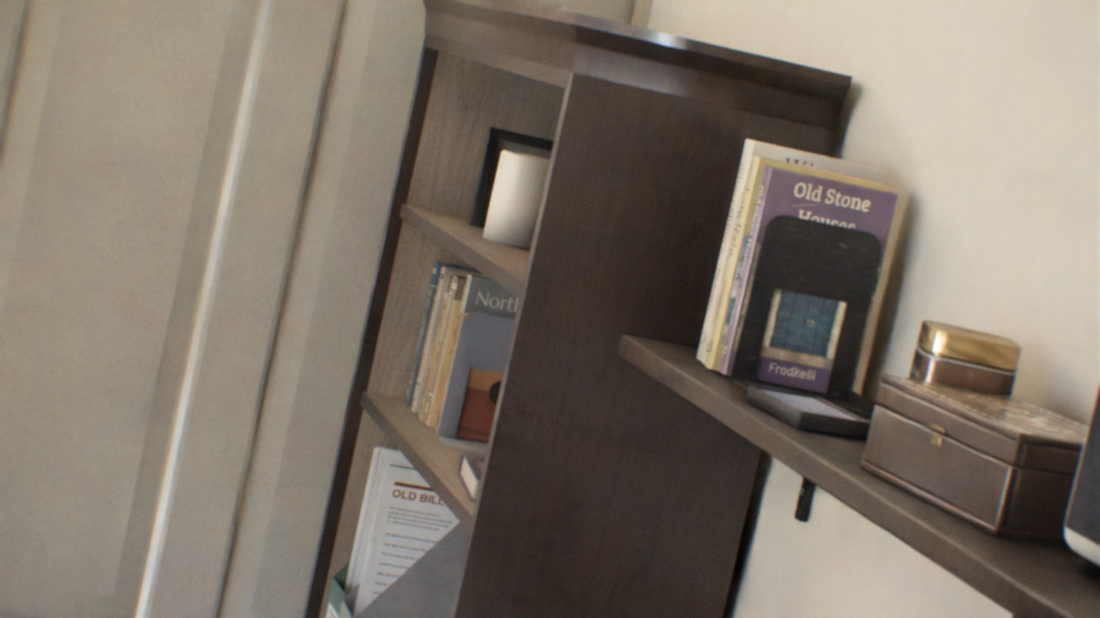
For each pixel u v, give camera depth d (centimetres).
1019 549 166.9
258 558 328.0
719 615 257.2
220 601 327.1
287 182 319.2
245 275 319.3
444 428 298.3
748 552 258.9
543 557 250.8
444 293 310.8
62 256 309.4
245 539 327.3
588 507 251.2
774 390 212.8
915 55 240.0
